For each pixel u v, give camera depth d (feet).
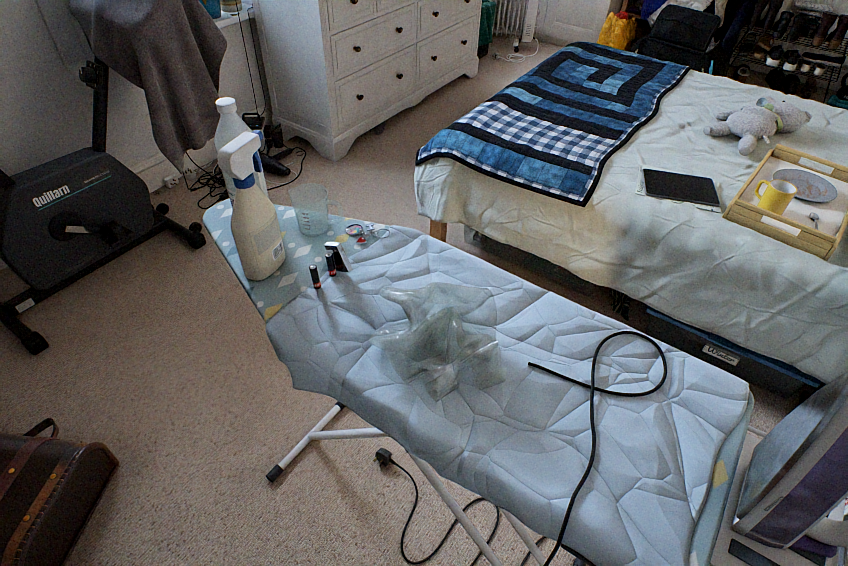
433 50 10.811
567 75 8.152
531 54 13.791
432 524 4.991
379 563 4.727
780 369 5.804
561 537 2.186
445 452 2.428
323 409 5.868
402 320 3.010
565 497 2.268
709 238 5.385
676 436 2.518
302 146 10.016
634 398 2.669
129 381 6.058
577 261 6.325
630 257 5.910
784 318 5.264
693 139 6.848
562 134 6.774
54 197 6.271
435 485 3.838
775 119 6.719
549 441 2.481
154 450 5.450
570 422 2.559
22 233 6.139
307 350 2.808
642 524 2.210
